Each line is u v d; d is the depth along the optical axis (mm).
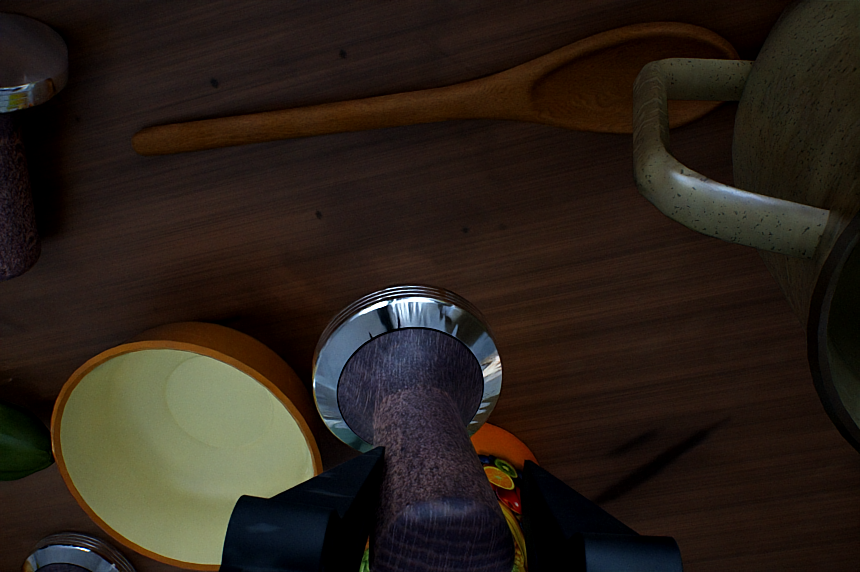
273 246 465
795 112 301
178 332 445
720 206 261
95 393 473
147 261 477
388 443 310
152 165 456
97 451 484
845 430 268
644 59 398
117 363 472
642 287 449
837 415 266
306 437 443
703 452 480
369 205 450
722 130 415
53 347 505
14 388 518
